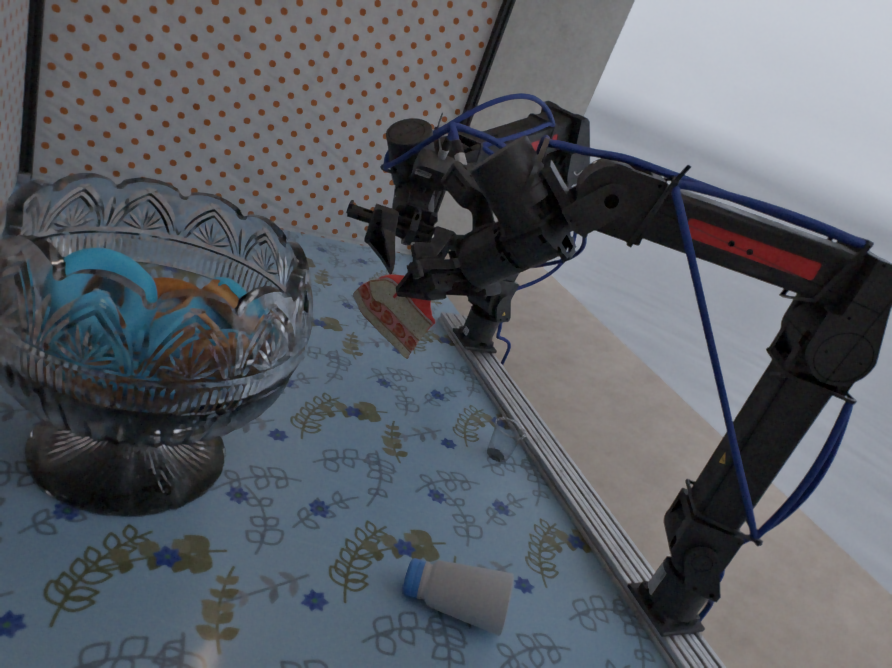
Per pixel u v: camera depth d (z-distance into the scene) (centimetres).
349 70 132.2
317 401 92.9
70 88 117.4
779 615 235.0
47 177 123.8
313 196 143.8
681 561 70.9
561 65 462.9
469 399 108.9
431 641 64.5
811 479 63.2
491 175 58.6
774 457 64.8
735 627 220.7
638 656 72.6
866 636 242.8
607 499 260.4
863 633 243.7
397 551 73.3
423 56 135.8
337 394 96.3
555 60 459.2
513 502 88.7
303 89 131.1
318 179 142.1
